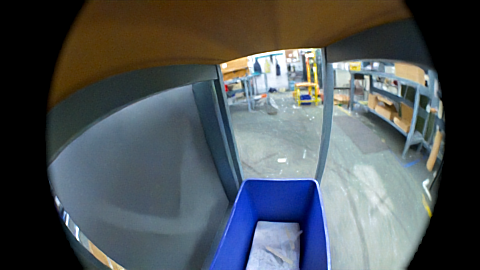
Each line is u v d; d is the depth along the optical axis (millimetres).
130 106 201
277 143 1538
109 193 126
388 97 1019
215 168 595
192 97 445
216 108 455
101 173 116
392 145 735
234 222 345
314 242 267
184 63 233
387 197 392
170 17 63
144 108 244
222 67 3333
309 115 2160
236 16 100
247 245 442
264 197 492
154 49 104
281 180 427
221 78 409
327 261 147
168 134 330
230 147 514
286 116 2339
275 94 4905
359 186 638
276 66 5310
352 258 268
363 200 525
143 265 134
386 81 1087
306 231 391
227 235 290
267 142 1613
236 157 529
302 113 2325
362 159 845
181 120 388
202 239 417
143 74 140
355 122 1496
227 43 191
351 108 1940
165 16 58
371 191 535
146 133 252
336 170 884
